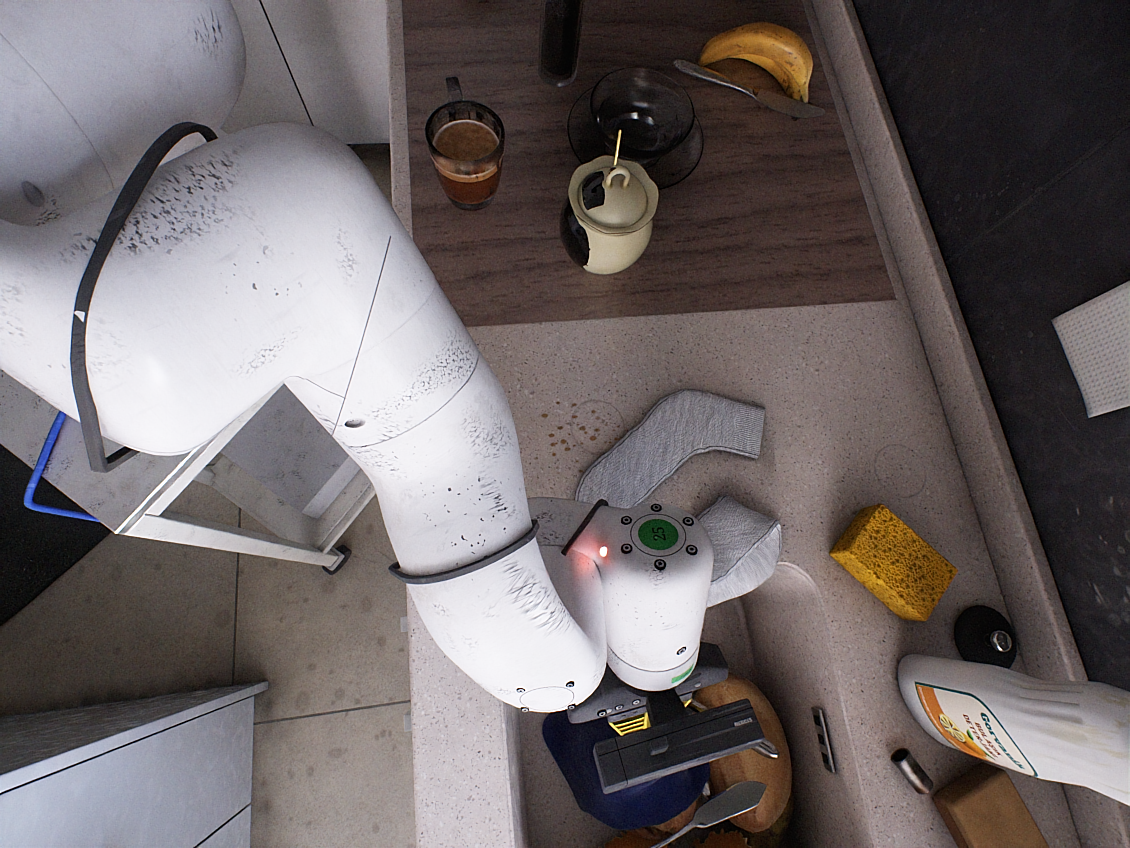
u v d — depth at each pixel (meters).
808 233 0.687
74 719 1.002
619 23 0.756
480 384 0.277
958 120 0.604
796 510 0.583
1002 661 0.551
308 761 1.238
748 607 0.700
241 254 0.190
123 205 0.177
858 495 0.595
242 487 1.181
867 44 0.725
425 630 0.513
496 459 0.282
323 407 0.248
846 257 0.682
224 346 0.190
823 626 0.553
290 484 1.096
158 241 0.177
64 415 0.605
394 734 1.270
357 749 1.254
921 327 0.656
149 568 1.317
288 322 0.207
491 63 0.713
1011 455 0.576
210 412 0.197
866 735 0.526
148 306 0.173
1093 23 0.465
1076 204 0.491
